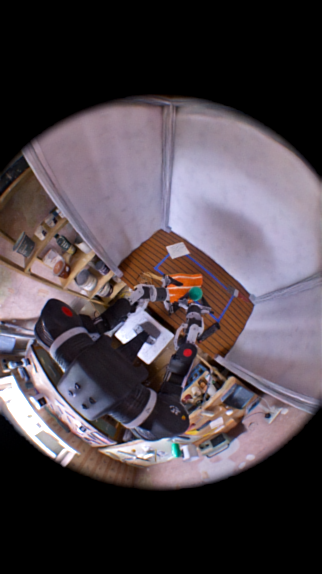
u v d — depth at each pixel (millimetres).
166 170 334
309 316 158
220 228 502
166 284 460
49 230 310
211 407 399
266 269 437
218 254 675
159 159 277
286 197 108
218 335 614
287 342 225
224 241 553
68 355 126
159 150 225
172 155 251
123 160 204
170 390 216
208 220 510
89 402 83
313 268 152
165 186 436
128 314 366
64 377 95
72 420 305
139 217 554
